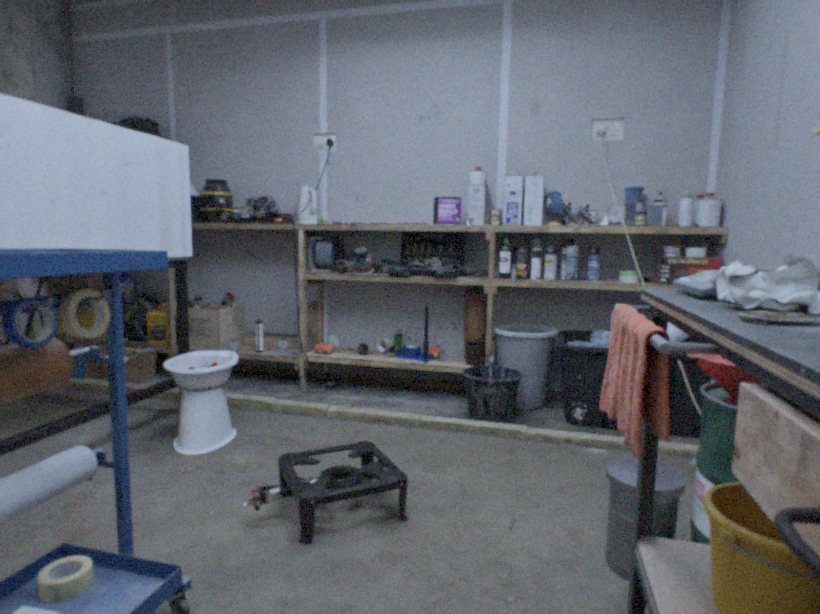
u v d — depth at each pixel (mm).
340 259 3451
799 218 1945
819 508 396
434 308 3467
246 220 3603
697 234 2997
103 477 2171
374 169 3463
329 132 3512
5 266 886
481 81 3227
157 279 3994
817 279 812
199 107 3737
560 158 3162
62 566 1336
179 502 1976
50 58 3782
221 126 3710
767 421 508
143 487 2090
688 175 2997
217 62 3662
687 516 1936
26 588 1306
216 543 1714
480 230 3011
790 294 829
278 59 3545
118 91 3892
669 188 3030
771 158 2216
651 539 1211
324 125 3515
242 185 3721
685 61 2936
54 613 1068
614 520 1591
